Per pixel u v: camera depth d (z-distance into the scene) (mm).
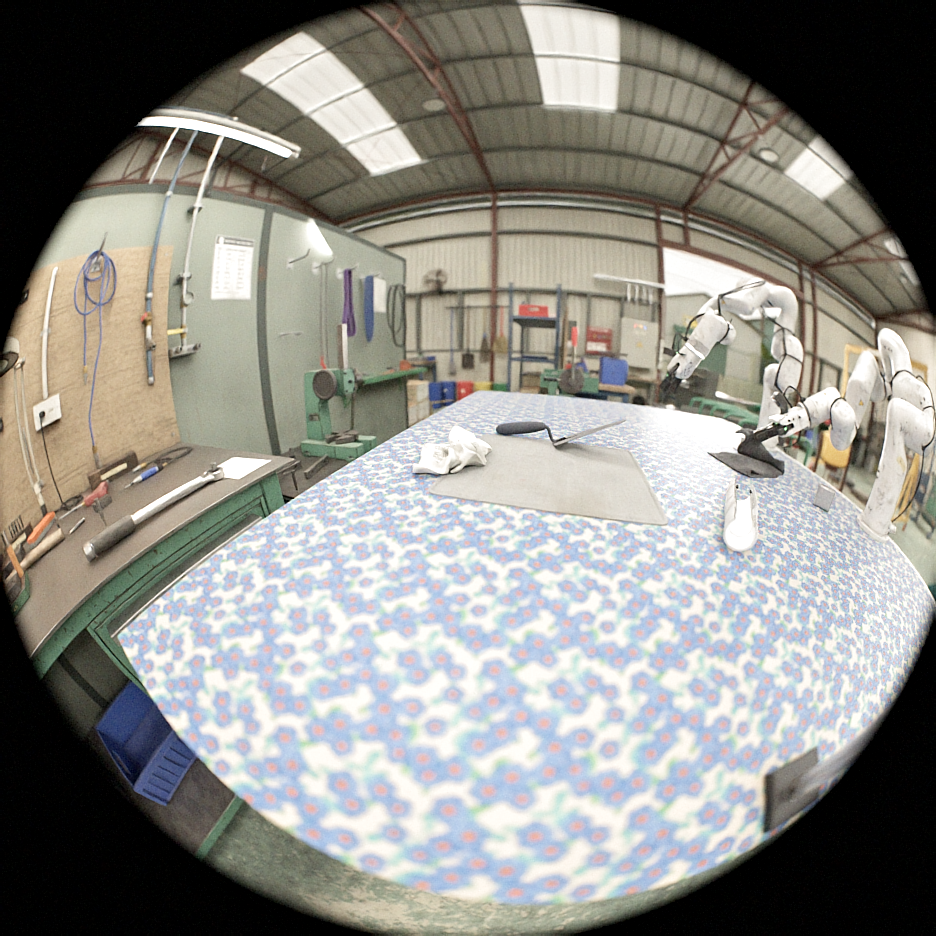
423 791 95
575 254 4404
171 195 300
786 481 475
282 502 604
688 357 692
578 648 197
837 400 322
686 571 265
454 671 182
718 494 430
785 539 281
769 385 675
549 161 3147
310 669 168
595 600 244
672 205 3272
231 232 697
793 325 523
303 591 243
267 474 519
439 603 247
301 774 88
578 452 615
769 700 97
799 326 3304
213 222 584
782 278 2998
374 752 117
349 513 383
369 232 5035
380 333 2071
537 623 225
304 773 90
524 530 355
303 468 898
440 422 845
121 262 275
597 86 1111
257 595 227
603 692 157
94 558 174
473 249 4808
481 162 3071
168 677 108
